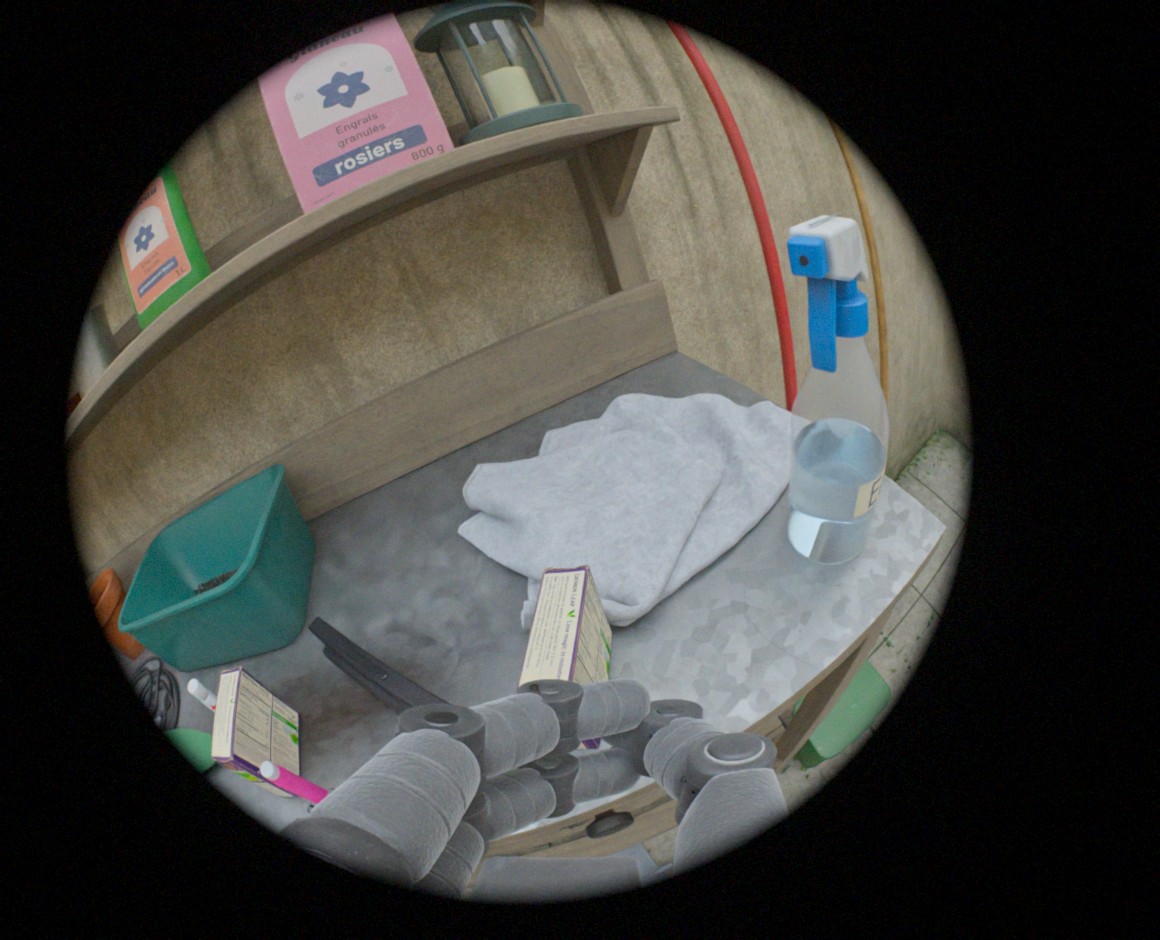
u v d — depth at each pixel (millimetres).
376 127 292
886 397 703
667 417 432
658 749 113
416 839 53
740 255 621
